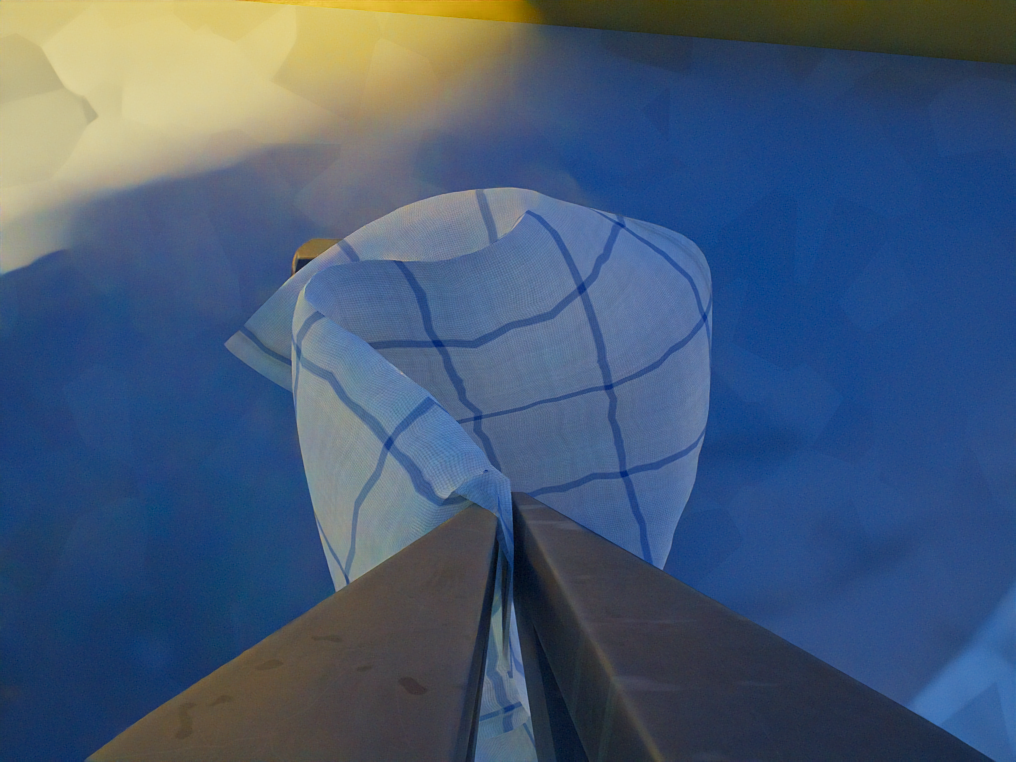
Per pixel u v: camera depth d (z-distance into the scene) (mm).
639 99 192
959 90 197
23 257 179
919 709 180
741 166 192
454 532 78
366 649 53
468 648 54
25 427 175
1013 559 185
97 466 175
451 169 187
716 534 182
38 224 180
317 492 121
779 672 51
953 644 182
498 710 125
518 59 191
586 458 166
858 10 180
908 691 180
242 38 187
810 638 180
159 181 183
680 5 182
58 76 184
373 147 187
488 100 190
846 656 180
